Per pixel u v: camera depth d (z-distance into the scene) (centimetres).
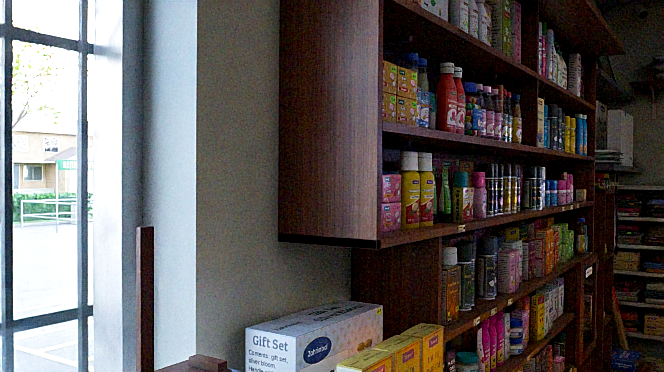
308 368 102.5
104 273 107.2
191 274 101.9
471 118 153.3
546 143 225.6
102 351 107.8
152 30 106.3
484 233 209.7
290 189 118.0
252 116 112.9
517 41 190.8
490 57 164.2
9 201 97.4
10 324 97.8
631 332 394.1
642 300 398.2
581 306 258.4
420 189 135.2
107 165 106.4
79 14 108.3
